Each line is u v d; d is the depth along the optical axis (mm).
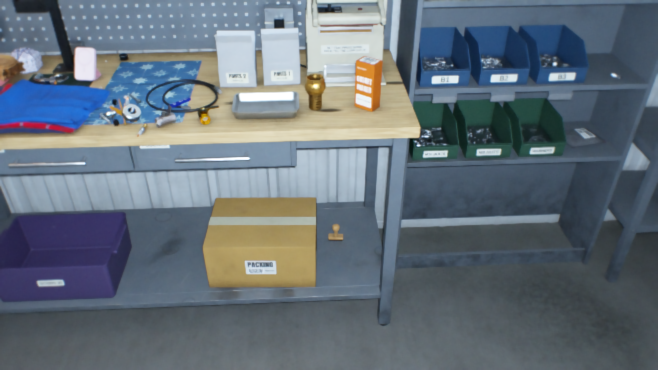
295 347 2088
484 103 2248
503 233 2621
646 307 2246
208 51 2094
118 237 2071
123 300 2041
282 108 1710
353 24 1699
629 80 1972
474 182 2508
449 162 2098
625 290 2322
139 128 1619
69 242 2250
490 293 2310
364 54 1887
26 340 2117
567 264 2450
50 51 2037
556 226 2662
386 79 1889
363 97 1691
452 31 2067
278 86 1846
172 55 2064
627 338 2119
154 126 1628
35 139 1579
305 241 2002
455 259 2417
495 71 1899
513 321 2188
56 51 2038
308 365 2023
